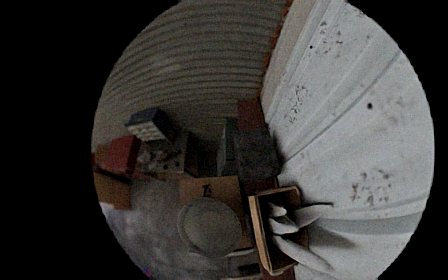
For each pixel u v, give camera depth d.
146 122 0.578
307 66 0.295
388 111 0.100
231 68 0.646
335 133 0.243
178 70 0.498
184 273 0.688
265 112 0.816
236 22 0.315
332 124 0.257
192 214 0.436
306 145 0.393
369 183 0.149
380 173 0.128
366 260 0.082
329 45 0.173
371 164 0.148
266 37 0.452
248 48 0.509
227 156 0.701
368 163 0.155
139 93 0.451
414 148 0.055
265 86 0.800
